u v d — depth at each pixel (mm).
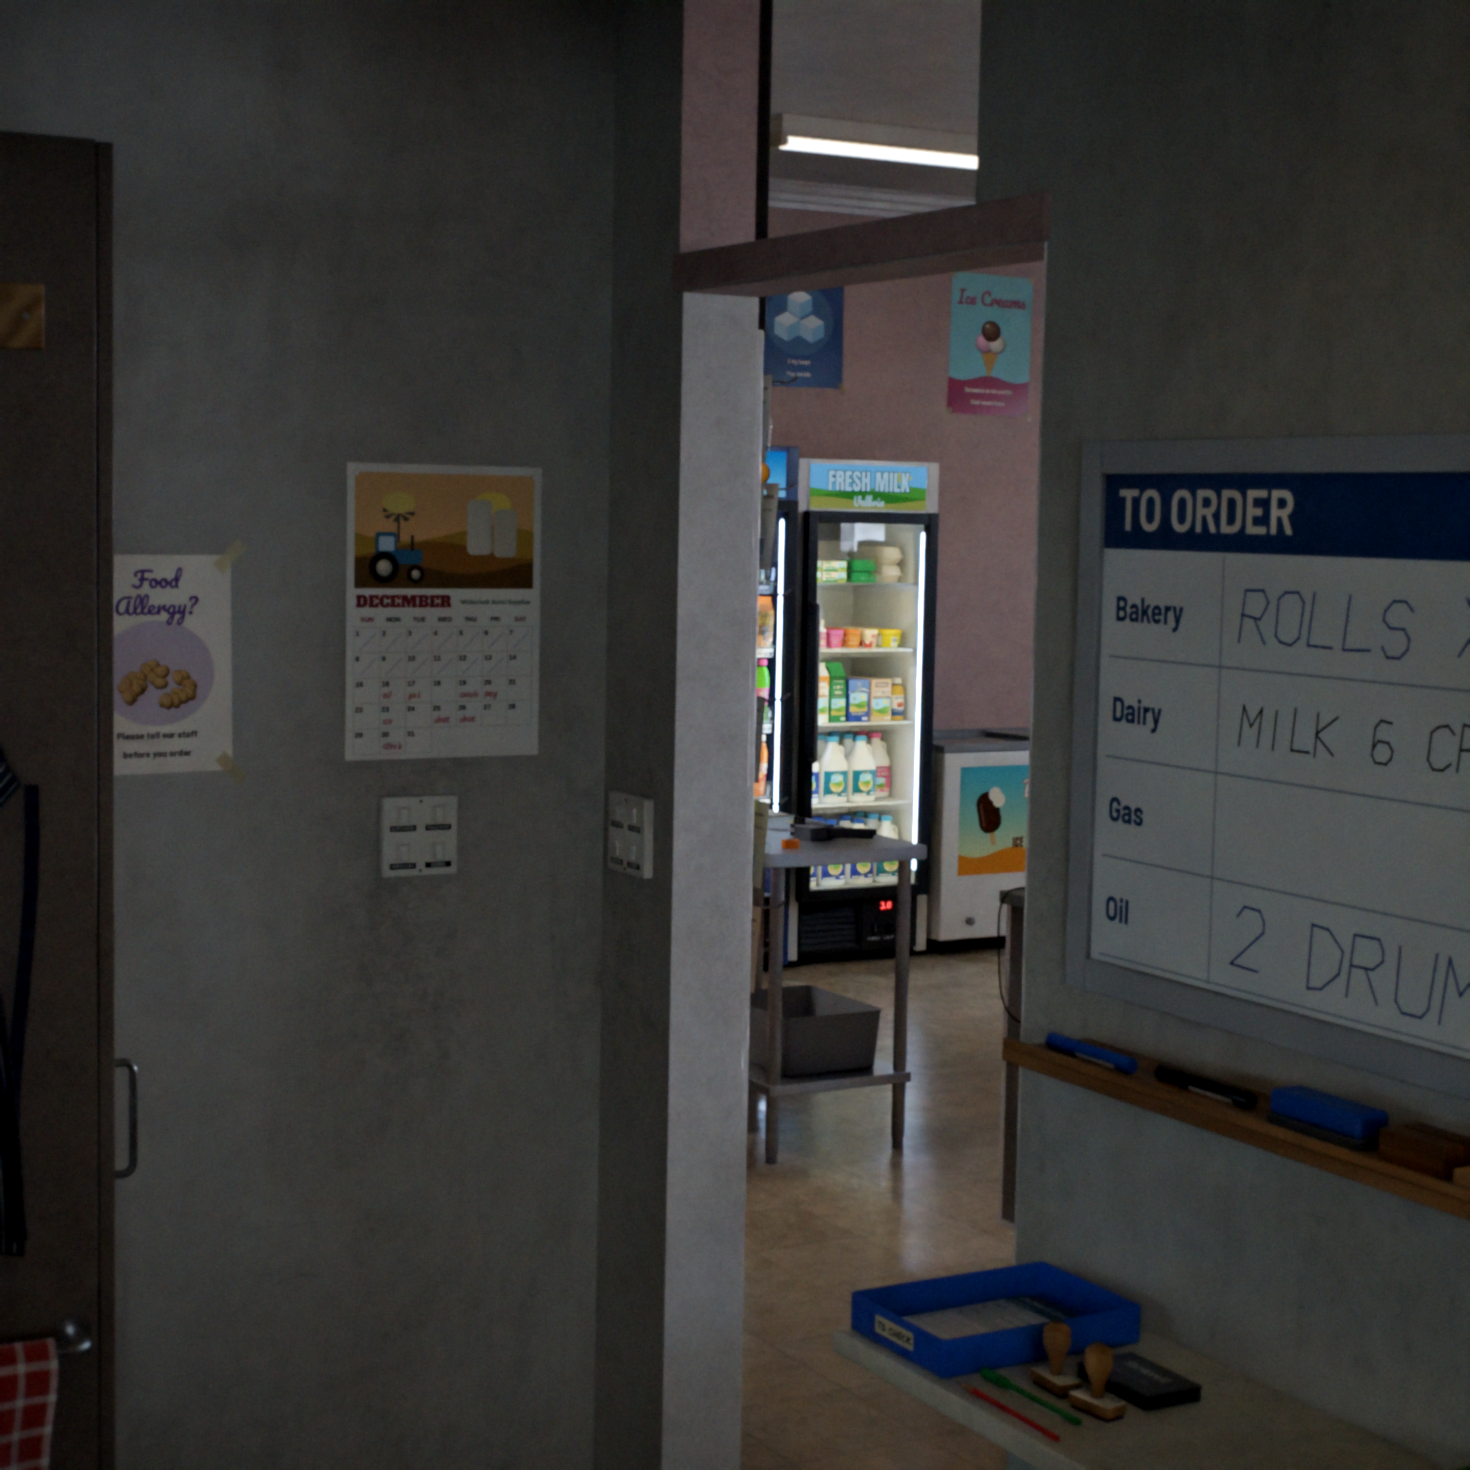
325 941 3548
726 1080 3632
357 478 3510
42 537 2720
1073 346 2717
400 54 3488
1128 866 2643
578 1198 3784
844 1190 6579
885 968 9805
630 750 3666
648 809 3600
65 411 2720
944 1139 7138
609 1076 3754
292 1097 3544
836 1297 5680
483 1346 3727
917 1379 2491
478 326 3581
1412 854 2282
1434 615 2251
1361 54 2325
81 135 3283
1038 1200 2813
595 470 3692
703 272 3415
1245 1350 2514
